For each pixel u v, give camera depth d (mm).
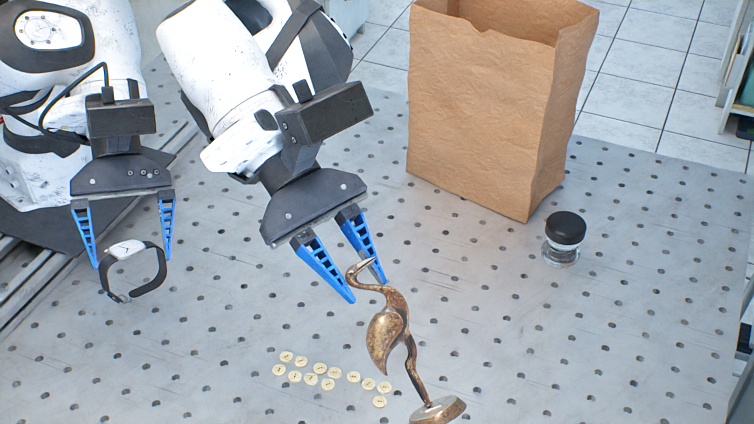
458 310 1330
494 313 1326
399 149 1647
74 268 1399
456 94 1411
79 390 1213
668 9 3768
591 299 1348
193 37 804
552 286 1383
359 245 816
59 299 1347
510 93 1337
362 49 3504
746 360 1920
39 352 1266
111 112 854
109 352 1266
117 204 1451
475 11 1483
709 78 3338
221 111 798
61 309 1331
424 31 1369
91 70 861
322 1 3143
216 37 804
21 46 915
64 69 950
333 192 815
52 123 947
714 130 3074
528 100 1327
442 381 1241
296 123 680
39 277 1328
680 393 1211
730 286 1370
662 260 1415
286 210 795
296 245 799
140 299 1347
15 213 1433
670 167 1605
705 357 1260
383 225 1480
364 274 1390
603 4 3803
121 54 990
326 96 683
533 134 1360
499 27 1473
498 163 1431
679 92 3263
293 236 794
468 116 1420
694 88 3284
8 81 953
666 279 1382
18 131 1362
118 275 1387
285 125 698
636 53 3482
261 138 758
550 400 1201
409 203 1525
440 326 1305
